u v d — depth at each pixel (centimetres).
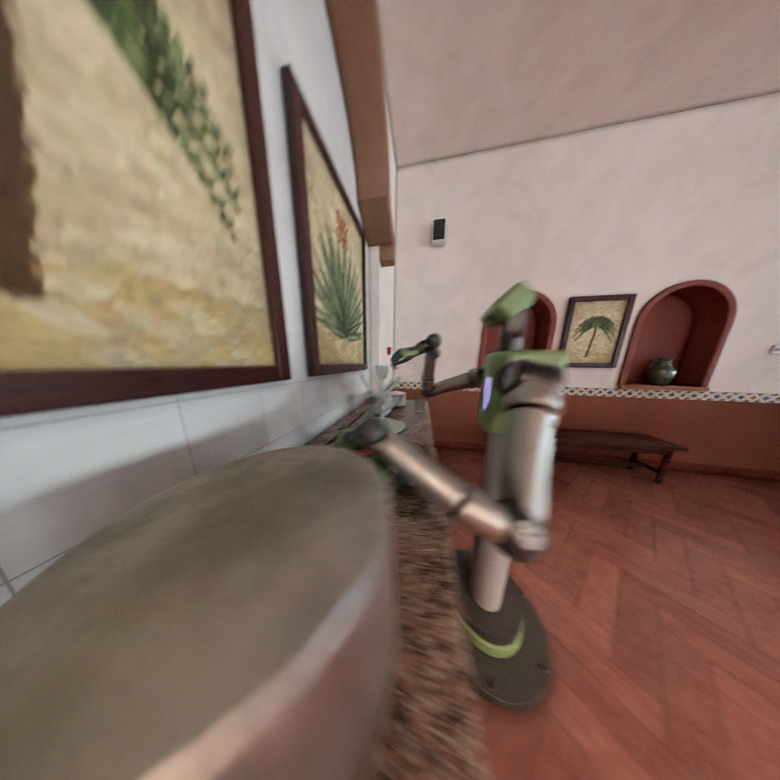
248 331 50.0
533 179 185.8
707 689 69.6
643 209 174.9
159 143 32.0
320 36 77.5
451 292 222.1
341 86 96.6
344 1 78.4
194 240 37.4
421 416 123.0
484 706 65.7
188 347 37.4
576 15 114.8
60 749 7.5
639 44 125.0
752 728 62.2
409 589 29.3
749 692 69.1
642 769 55.7
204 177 38.6
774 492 178.7
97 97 25.9
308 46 70.6
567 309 202.1
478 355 231.2
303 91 69.1
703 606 93.6
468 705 19.5
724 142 156.7
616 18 115.7
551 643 80.7
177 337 35.6
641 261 182.9
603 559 115.6
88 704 8.5
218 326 42.6
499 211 196.6
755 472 199.9
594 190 178.7
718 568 111.2
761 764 56.6
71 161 24.3
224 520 18.3
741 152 156.1
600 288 193.6
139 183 30.0
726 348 184.1
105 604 12.0
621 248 183.7
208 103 38.6
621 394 209.6
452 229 208.3
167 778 7.0
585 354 206.8
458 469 211.6
